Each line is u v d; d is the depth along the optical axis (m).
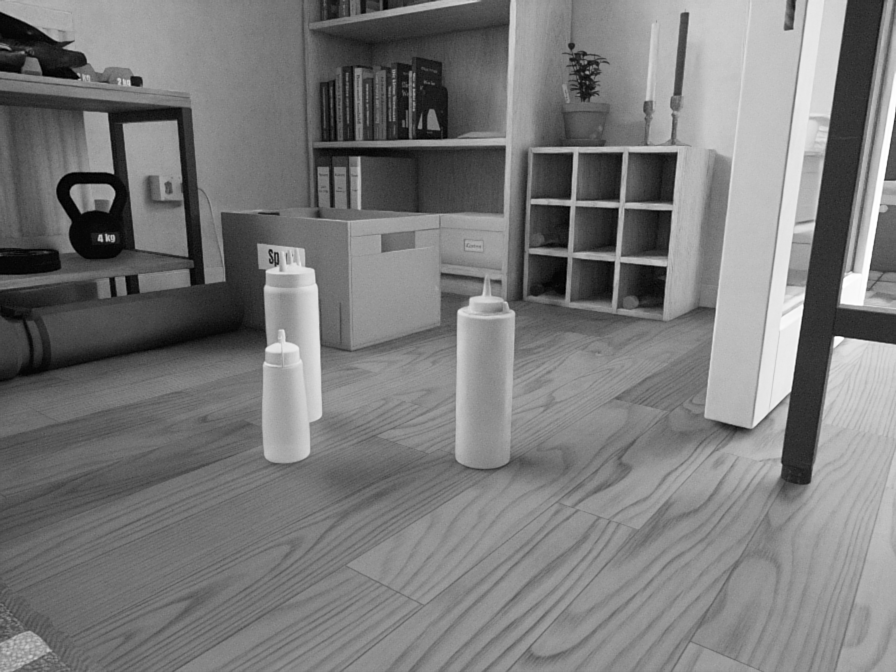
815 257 0.737
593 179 1.805
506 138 1.770
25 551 0.634
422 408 1.028
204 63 1.910
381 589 0.584
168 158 1.869
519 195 1.835
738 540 0.670
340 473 0.805
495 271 1.908
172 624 0.535
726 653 0.511
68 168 1.574
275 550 0.641
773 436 0.937
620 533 0.680
